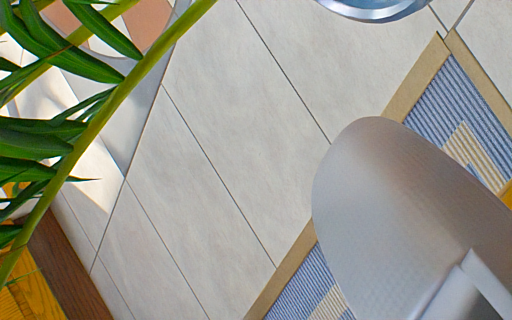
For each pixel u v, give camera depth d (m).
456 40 1.643
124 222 2.870
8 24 0.785
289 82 2.038
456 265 0.172
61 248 3.227
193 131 2.398
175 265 2.716
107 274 3.094
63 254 3.221
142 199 2.732
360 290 0.183
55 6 2.732
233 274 2.489
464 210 0.179
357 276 0.184
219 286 2.566
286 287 2.319
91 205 3.007
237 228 2.397
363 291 0.183
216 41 2.190
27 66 0.731
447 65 1.683
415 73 1.743
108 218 2.945
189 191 2.515
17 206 0.838
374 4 1.085
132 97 2.574
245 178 2.292
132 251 2.897
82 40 0.990
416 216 0.178
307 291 2.256
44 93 2.988
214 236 2.496
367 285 0.182
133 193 2.761
